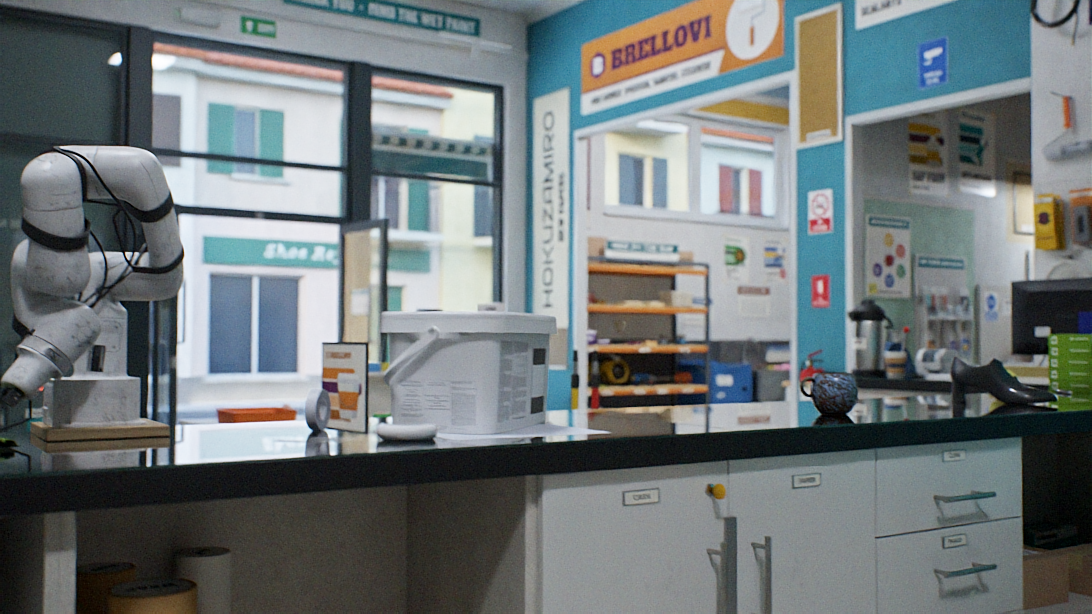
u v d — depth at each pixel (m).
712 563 1.884
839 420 2.285
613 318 10.703
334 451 1.610
